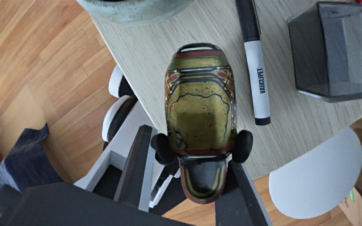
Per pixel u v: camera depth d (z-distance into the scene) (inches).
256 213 2.94
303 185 20.37
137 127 14.97
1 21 41.71
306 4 7.22
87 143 44.15
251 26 7.31
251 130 8.91
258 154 9.09
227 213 3.56
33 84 43.58
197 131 3.21
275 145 8.86
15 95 45.44
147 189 2.51
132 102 15.93
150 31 8.69
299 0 7.24
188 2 5.76
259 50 7.54
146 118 15.43
